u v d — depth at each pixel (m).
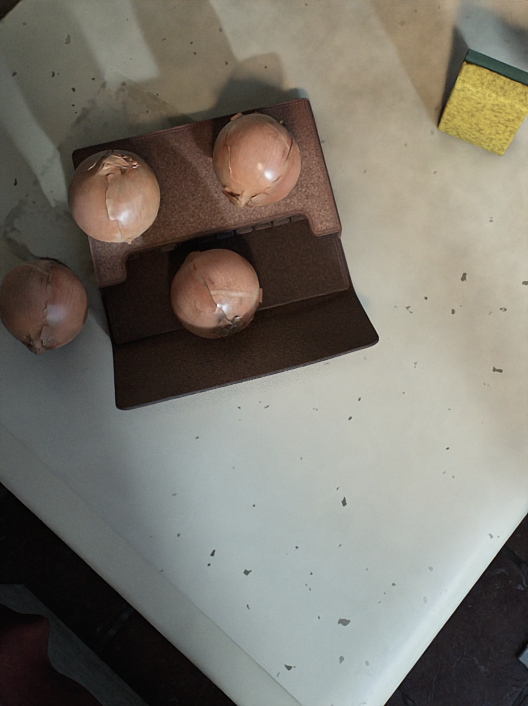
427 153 0.905
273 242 0.877
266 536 0.833
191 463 0.844
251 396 0.857
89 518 0.832
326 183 0.872
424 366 0.865
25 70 0.917
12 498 1.728
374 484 0.843
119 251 0.856
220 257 0.802
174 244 0.865
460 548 0.836
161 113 0.910
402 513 0.839
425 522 0.838
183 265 0.812
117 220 0.802
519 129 0.912
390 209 0.894
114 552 0.827
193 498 0.838
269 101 0.913
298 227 0.880
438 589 0.829
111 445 0.846
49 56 0.920
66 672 1.316
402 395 0.859
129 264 0.871
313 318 0.843
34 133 0.904
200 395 0.856
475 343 0.870
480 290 0.880
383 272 0.882
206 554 0.829
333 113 0.912
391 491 0.842
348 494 0.841
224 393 0.857
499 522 0.845
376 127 0.909
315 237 0.879
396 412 0.856
